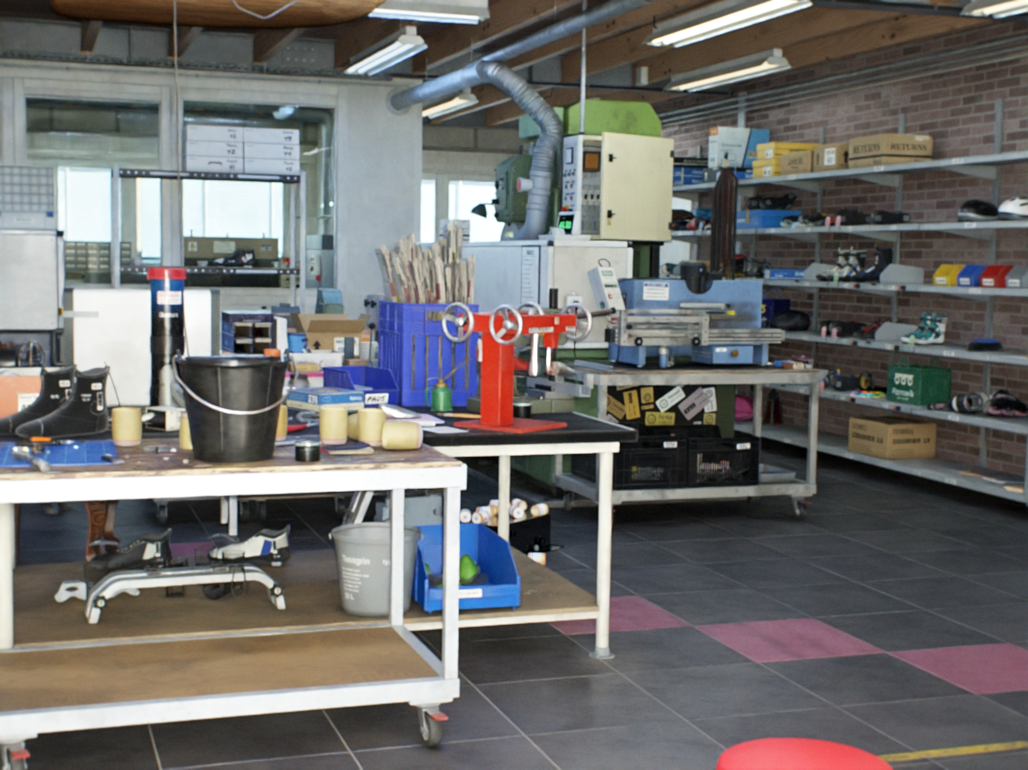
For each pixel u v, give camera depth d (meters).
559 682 4.609
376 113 11.066
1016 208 7.874
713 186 11.011
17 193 9.079
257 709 3.791
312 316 7.724
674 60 10.782
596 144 8.827
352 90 10.992
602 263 7.842
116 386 5.186
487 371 4.741
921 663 4.907
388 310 5.608
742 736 4.118
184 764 3.817
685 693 4.516
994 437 8.657
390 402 5.382
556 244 7.744
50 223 8.849
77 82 10.340
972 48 8.721
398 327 5.465
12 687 3.830
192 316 5.228
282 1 5.548
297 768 3.801
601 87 11.339
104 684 3.868
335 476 3.800
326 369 5.493
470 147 15.243
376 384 5.532
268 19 5.557
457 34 9.816
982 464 8.767
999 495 7.834
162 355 4.838
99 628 4.479
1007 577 6.291
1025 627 5.425
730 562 6.497
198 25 5.499
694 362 7.921
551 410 5.274
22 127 10.251
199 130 10.215
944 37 9.083
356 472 3.817
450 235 5.620
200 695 3.784
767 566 6.426
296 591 5.011
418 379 5.410
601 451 4.817
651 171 8.615
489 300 8.734
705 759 3.922
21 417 4.426
